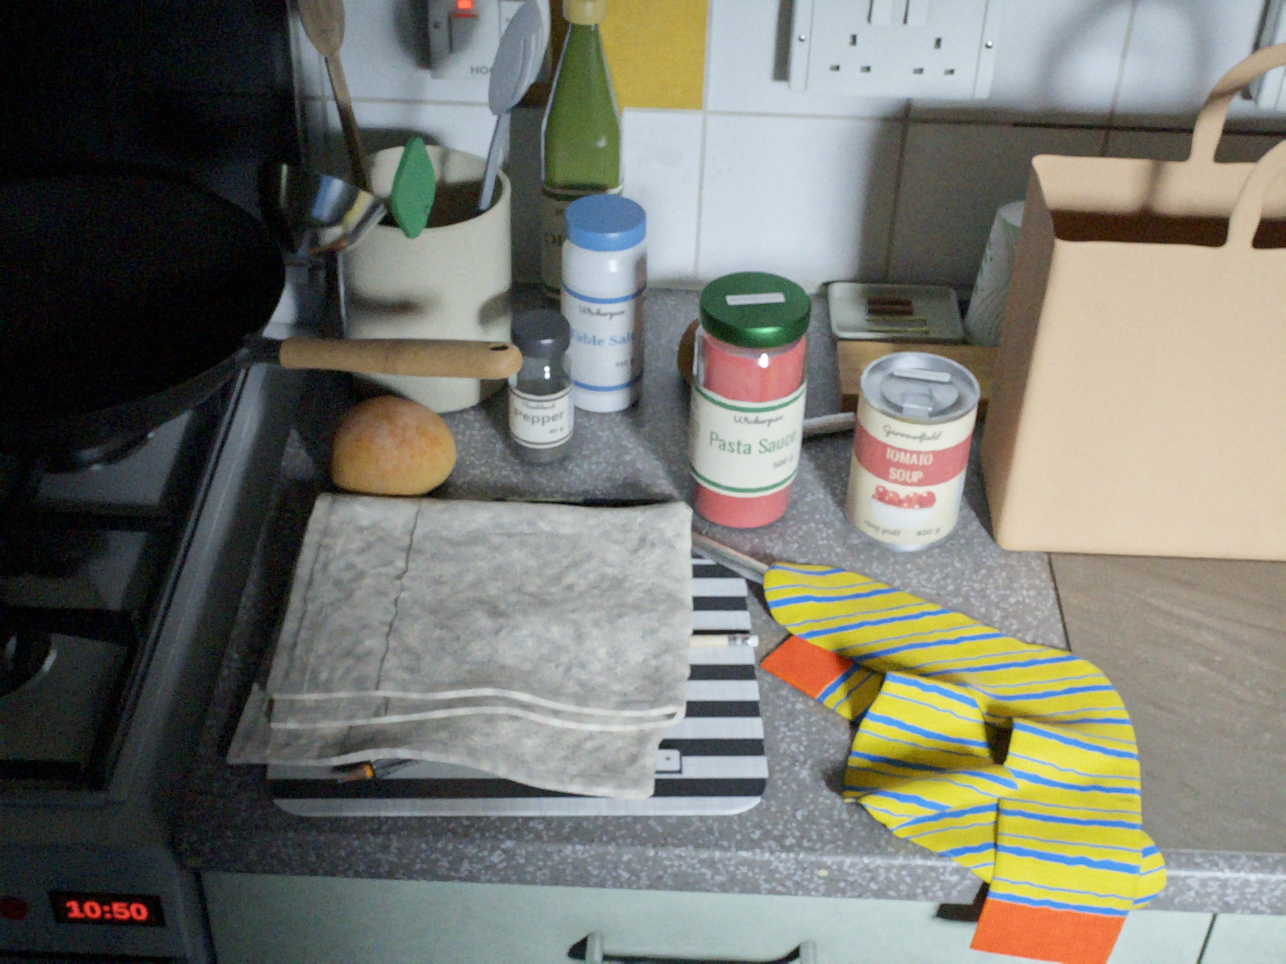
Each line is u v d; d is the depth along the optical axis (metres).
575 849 1.043
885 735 1.109
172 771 1.112
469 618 1.150
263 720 1.097
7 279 1.389
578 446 1.333
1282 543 1.242
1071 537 1.244
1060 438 1.194
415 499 1.245
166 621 1.209
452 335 1.316
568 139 1.331
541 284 1.502
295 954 1.152
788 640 1.174
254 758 1.073
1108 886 1.036
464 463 1.314
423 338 1.190
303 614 1.154
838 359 1.398
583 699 1.104
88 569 1.254
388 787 1.068
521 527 1.227
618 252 1.285
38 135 1.440
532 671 1.119
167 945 1.118
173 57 1.396
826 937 1.125
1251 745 1.112
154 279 1.399
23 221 1.398
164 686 1.168
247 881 1.109
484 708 1.085
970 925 1.113
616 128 1.332
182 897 1.097
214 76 1.405
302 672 1.116
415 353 1.177
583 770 1.071
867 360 1.396
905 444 1.197
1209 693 1.146
